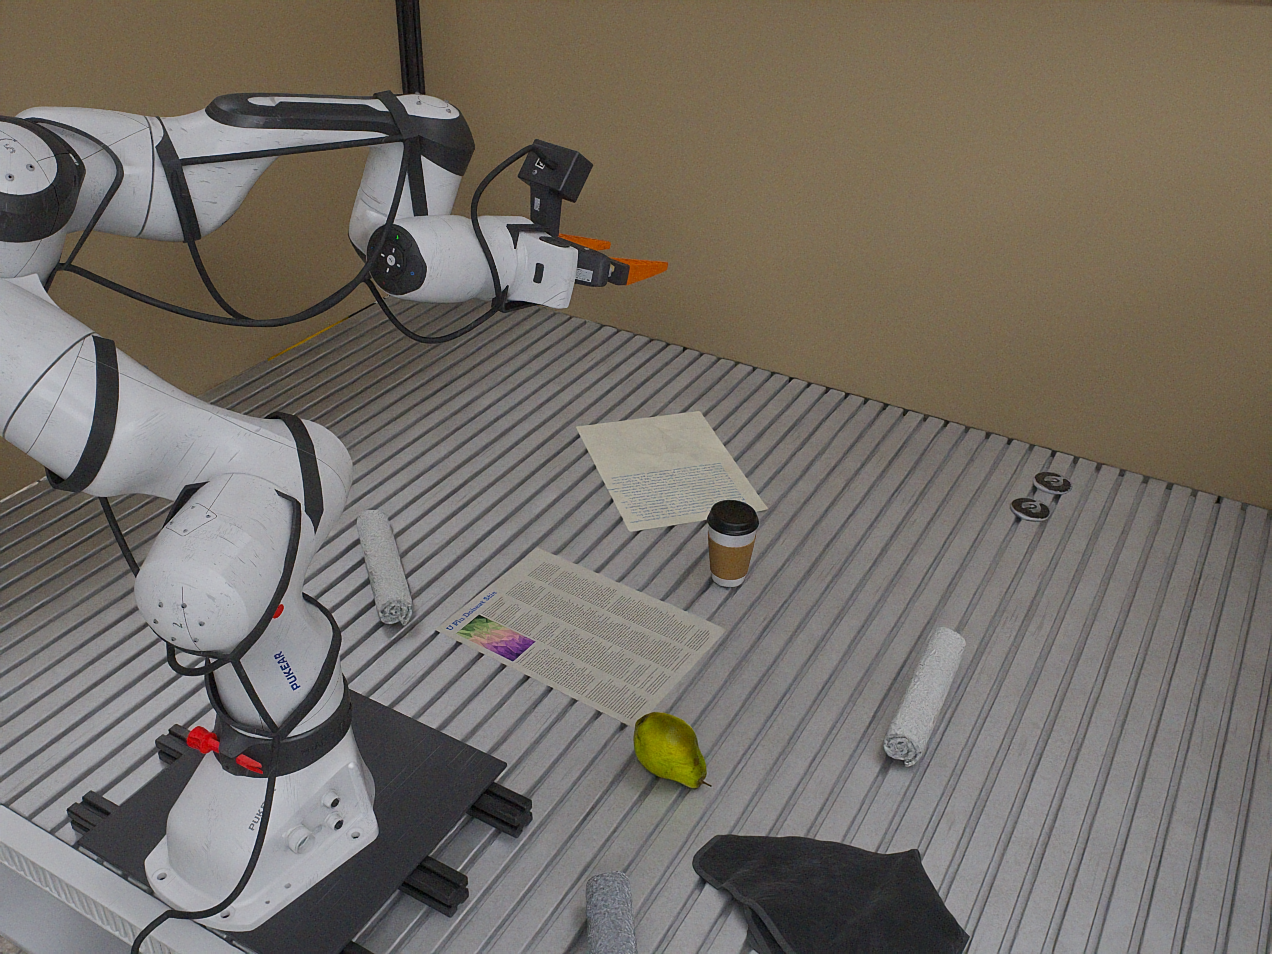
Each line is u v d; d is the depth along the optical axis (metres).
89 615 1.474
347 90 2.030
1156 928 1.135
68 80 1.576
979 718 1.381
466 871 1.180
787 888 1.133
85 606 1.486
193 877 1.078
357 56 2.027
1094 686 1.433
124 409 0.932
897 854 1.166
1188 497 1.768
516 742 1.311
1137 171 1.621
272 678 1.025
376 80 2.085
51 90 1.560
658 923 1.122
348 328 2.166
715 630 1.480
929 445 1.892
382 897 1.095
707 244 2.013
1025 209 1.719
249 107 1.089
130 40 1.639
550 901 1.139
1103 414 1.803
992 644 1.474
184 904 1.072
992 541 1.658
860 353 1.963
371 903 1.089
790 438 1.878
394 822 1.168
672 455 1.824
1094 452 1.839
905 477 1.803
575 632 1.469
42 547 1.594
